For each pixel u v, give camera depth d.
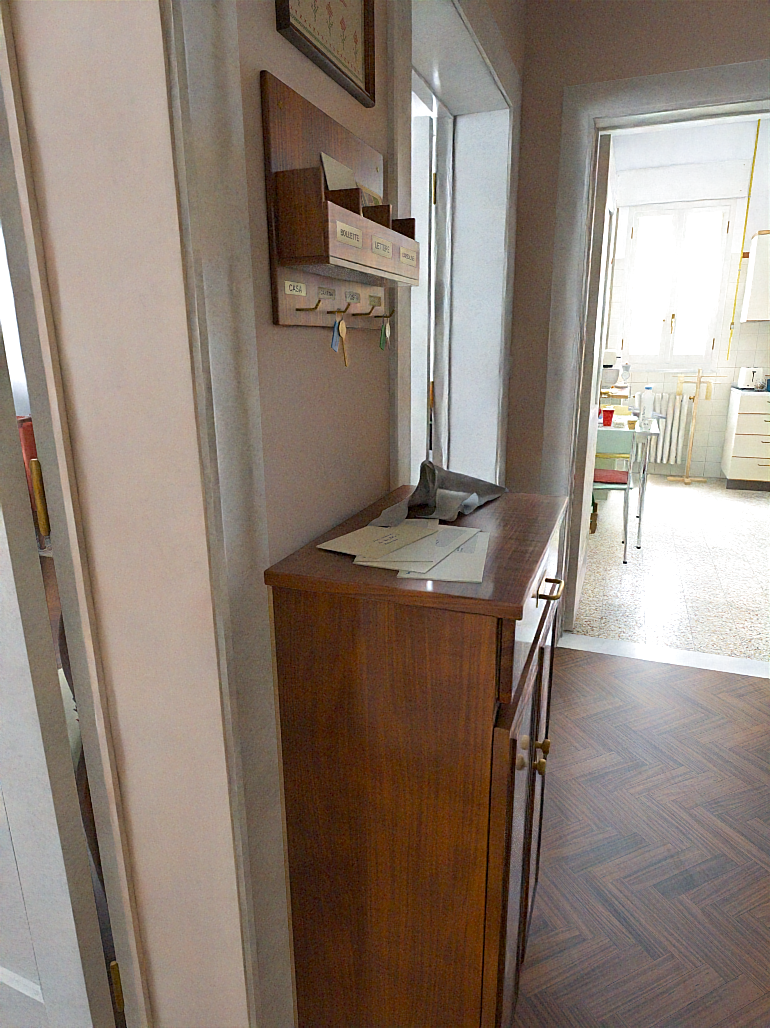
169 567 0.798
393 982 0.985
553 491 2.627
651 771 1.988
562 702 2.371
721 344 5.933
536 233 2.414
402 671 0.835
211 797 0.877
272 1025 1.028
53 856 0.956
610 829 1.753
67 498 0.813
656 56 2.147
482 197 2.236
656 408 6.127
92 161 0.690
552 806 1.841
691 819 1.788
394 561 0.881
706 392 5.908
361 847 0.937
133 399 0.752
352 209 0.917
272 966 1.007
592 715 2.287
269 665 0.902
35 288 0.746
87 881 0.996
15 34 0.683
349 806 0.925
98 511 0.816
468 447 2.482
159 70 0.637
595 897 1.539
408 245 1.090
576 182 2.314
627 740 2.143
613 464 5.271
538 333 2.503
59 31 0.664
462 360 2.405
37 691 0.878
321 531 1.064
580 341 2.528
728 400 6.030
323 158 0.924
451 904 0.906
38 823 0.949
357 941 0.989
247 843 0.900
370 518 1.114
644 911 1.501
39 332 0.760
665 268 5.925
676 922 1.472
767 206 5.547
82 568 0.838
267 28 0.792
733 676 2.546
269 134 0.798
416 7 1.486
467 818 0.858
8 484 0.808
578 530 2.809
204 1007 1.004
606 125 2.309
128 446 0.772
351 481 1.163
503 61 1.933
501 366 2.366
